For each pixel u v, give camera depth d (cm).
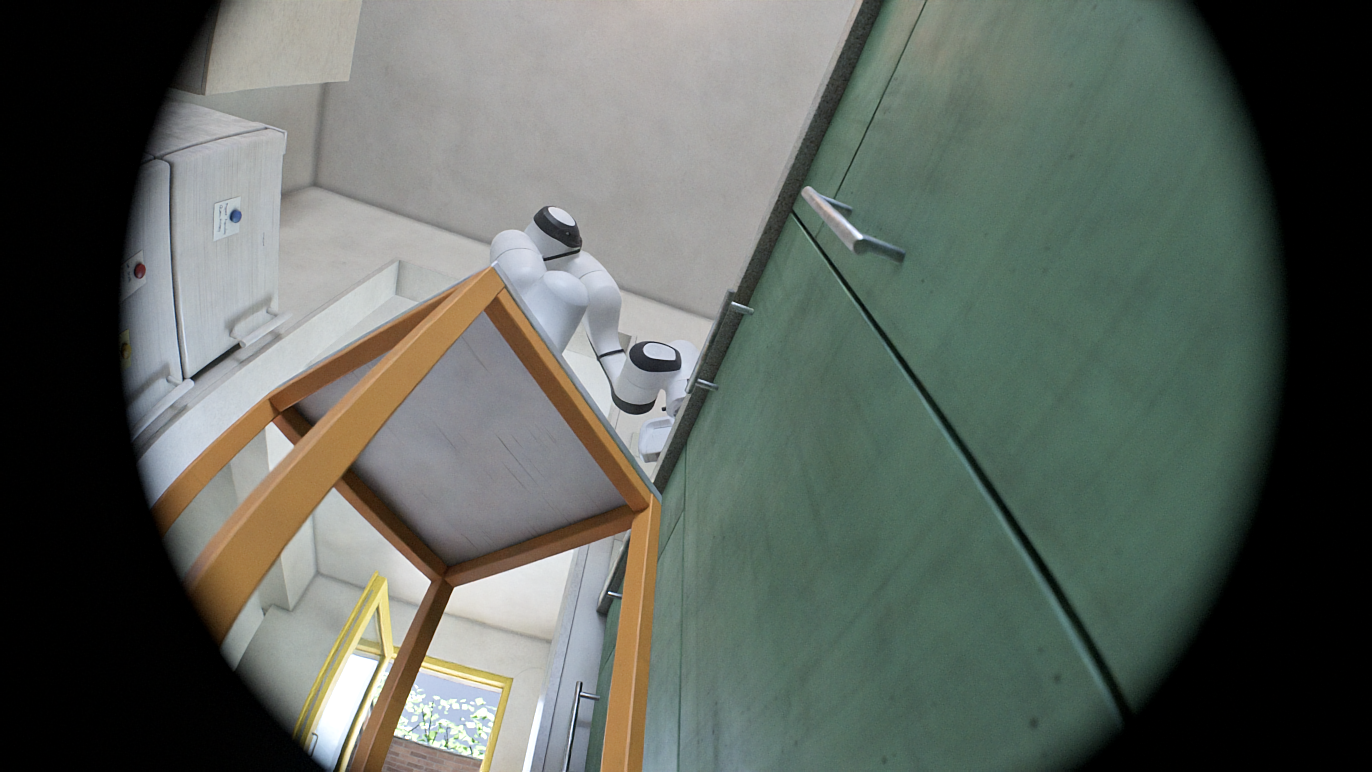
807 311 47.8
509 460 63.2
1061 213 21.1
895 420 28.7
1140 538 13.6
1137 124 18.1
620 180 221.7
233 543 19.6
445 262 204.1
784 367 48.9
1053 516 17.0
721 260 238.4
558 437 61.7
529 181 221.2
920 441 25.9
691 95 207.2
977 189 27.9
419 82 201.8
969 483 21.6
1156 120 17.2
